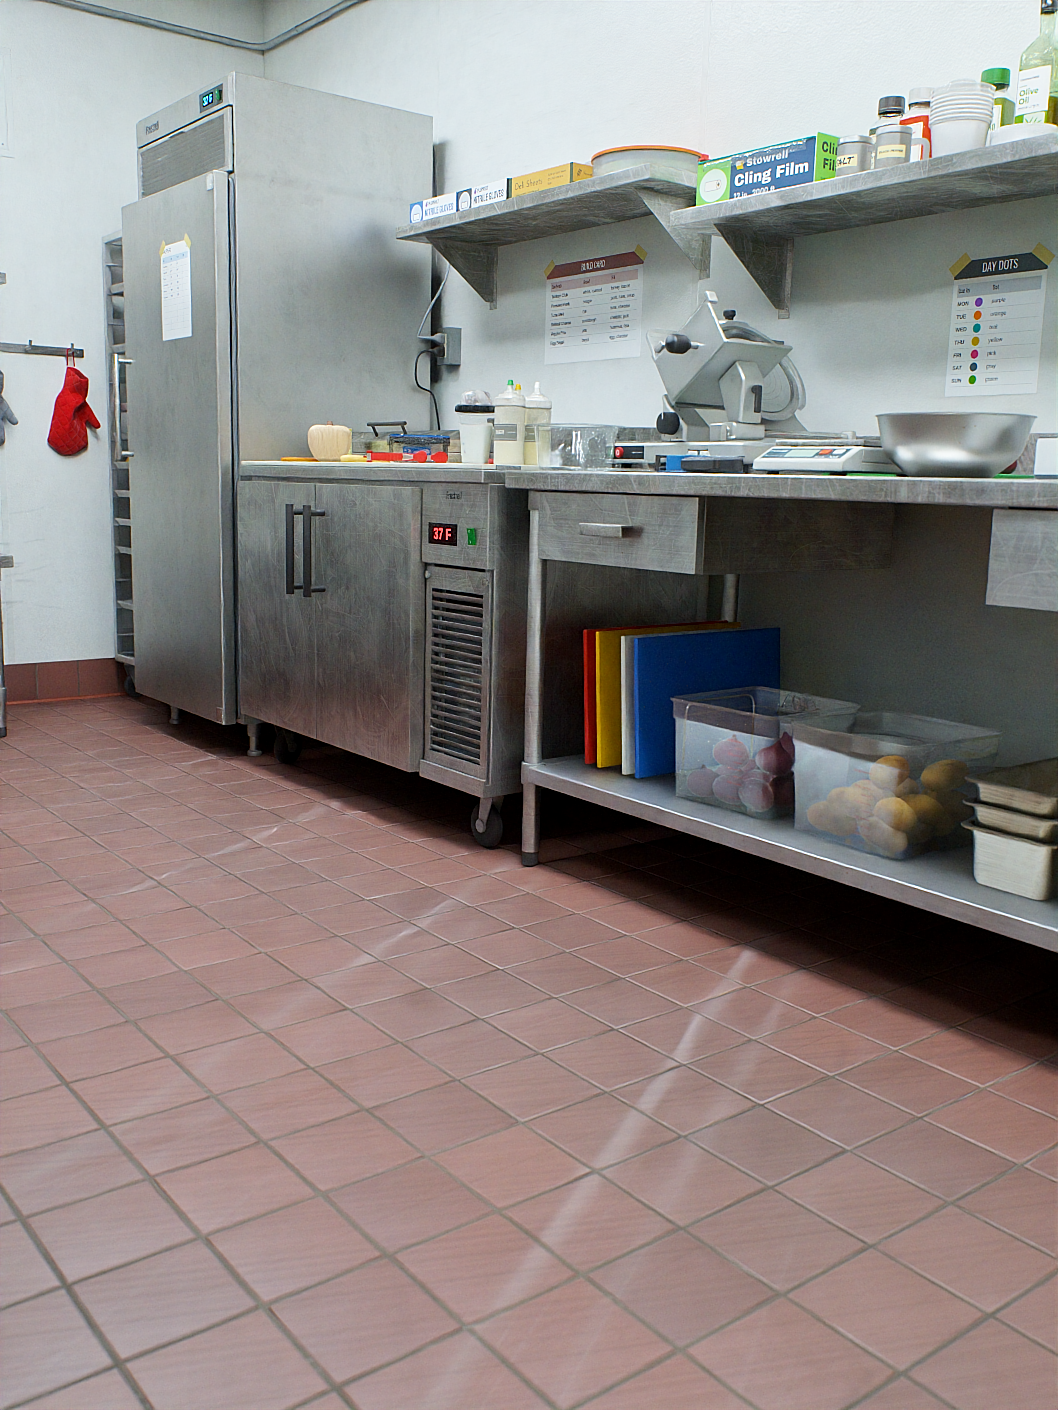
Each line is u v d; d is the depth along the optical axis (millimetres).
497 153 3953
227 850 3052
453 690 3073
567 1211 1583
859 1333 1369
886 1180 1672
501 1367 1302
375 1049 2019
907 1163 1715
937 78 2750
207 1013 2133
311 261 3896
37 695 4897
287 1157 1692
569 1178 1657
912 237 2833
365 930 2545
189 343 3902
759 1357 1327
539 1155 1712
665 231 3422
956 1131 1804
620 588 3152
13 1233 1509
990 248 2688
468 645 3001
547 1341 1343
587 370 3716
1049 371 2610
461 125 4084
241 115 3695
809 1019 2174
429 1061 1982
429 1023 2116
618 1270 1467
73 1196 1589
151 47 4784
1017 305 2651
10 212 4576
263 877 2856
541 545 2802
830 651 3113
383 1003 2192
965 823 2133
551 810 3495
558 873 2939
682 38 3313
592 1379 1288
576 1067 1971
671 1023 2140
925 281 2817
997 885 2107
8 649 4804
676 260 3400
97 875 2840
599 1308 1399
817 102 3000
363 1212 1570
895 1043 2085
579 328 3725
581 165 3329
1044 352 2615
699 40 3268
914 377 2860
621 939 2526
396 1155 1703
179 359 3969
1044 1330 1381
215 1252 1485
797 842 2361
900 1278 1466
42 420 4753
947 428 2066
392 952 2427
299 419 3953
